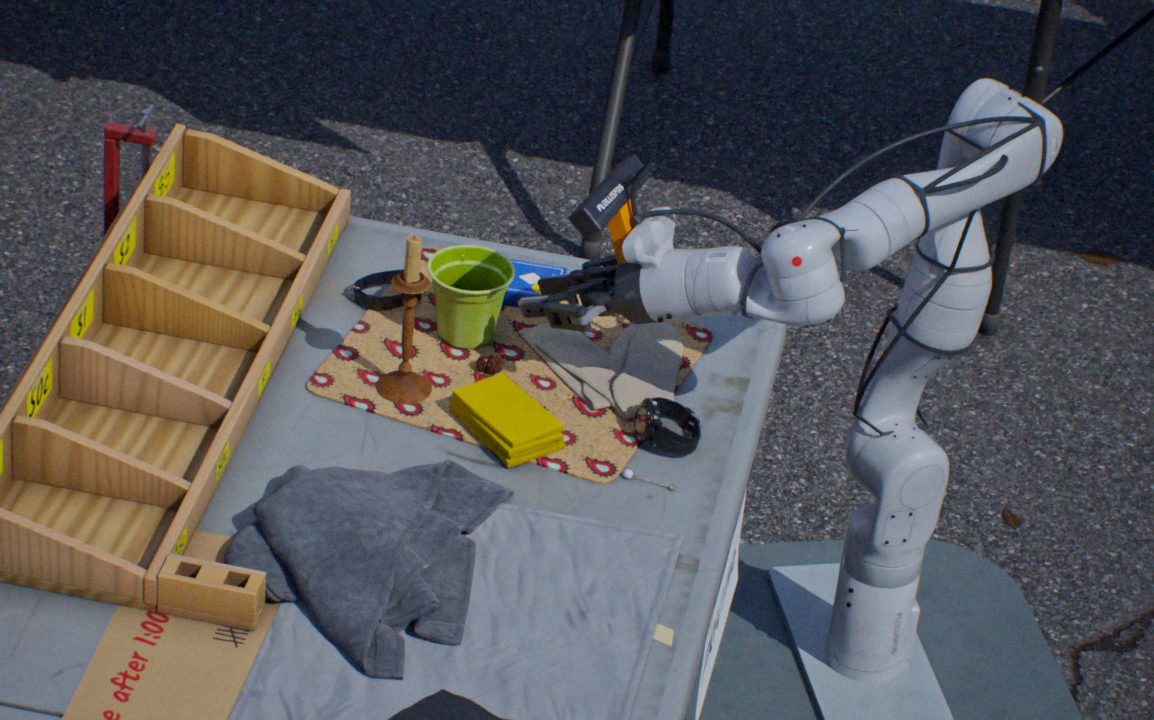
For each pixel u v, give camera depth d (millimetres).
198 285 3573
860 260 3338
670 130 5399
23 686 3033
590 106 5441
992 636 3915
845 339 4941
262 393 3433
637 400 3462
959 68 5650
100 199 5081
